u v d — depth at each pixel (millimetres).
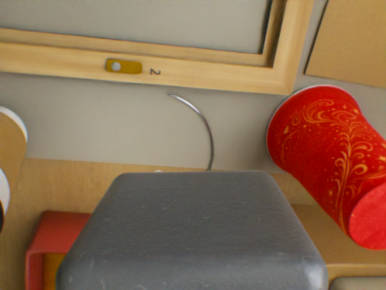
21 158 244
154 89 275
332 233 308
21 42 242
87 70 249
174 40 261
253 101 289
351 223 210
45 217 299
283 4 252
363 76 289
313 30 270
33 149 283
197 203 58
